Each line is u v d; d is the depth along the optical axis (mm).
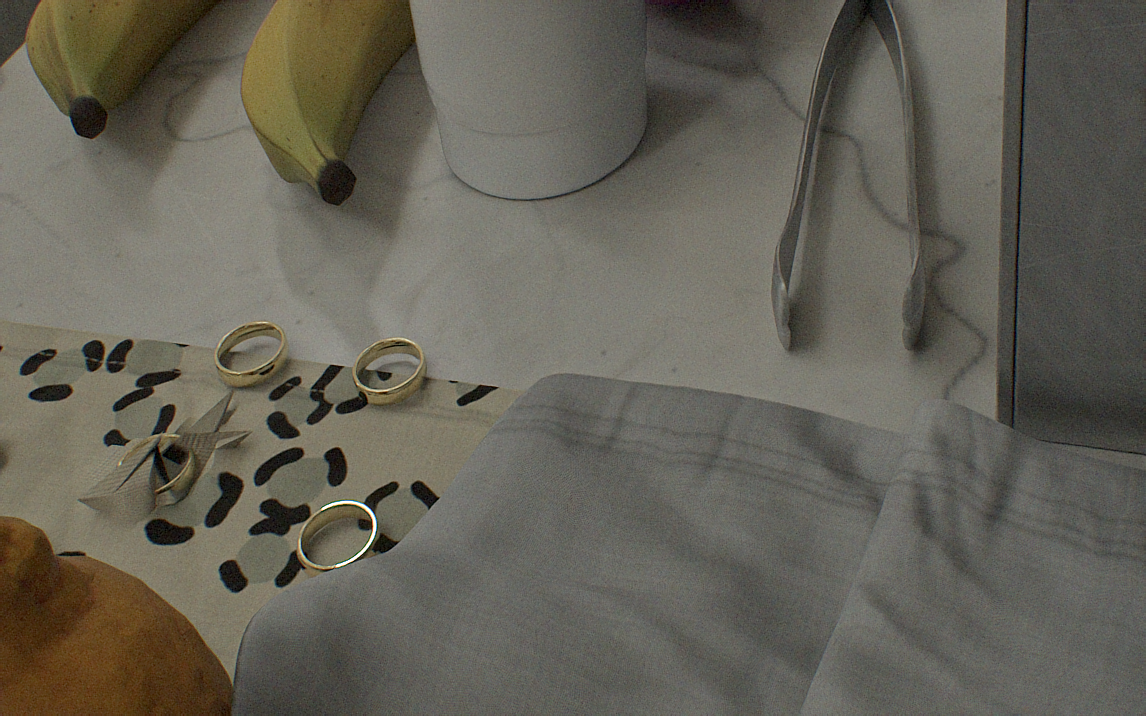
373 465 412
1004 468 371
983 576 349
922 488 364
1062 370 378
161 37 561
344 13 509
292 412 430
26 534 289
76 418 440
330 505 397
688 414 402
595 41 464
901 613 339
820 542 369
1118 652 332
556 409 404
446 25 462
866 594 345
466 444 413
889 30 516
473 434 415
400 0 533
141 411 439
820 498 379
